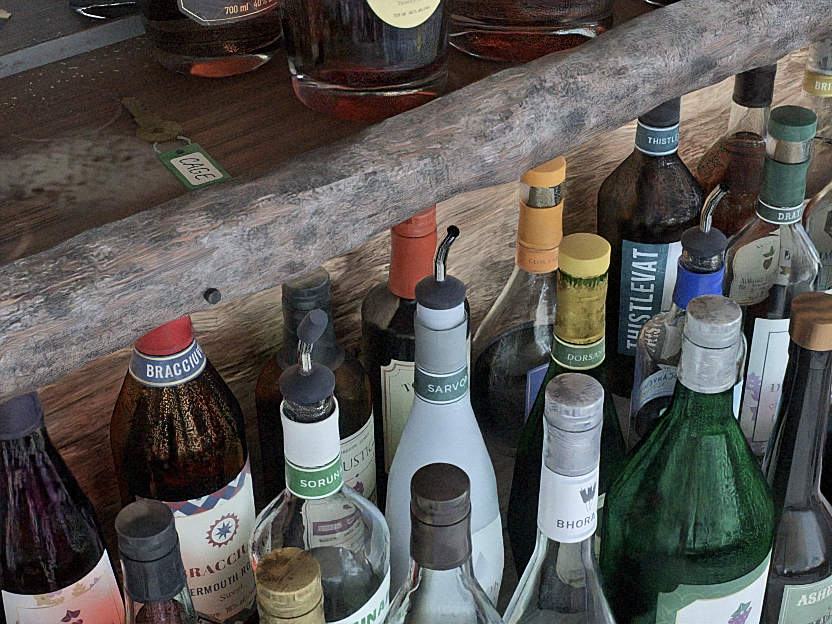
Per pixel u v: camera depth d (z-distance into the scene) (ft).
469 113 2.290
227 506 2.961
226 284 2.053
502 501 3.648
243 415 3.453
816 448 3.125
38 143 2.308
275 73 2.511
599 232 4.052
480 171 2.274
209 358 3.323
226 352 3.343
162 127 2.332
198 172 2.205
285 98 2.430
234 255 2.048
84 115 2.388
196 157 2.245
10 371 1.879
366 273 3.538
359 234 2.209
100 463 3.226
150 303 1.982
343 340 3.562
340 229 2.158
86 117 2.381
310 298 2.983
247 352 3.374
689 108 3.992
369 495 3.292
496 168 2.293
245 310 3.271
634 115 2.520
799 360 3.005
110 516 3.317
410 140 2.225
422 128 2.248
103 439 3.197
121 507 3.325
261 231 2.063
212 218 2.030
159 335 2.755
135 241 1.971
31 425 2.644
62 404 3.094
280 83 2.478
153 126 2.336
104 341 1.963
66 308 1.904
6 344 1.866
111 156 2.268
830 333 2.939
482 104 2.306
